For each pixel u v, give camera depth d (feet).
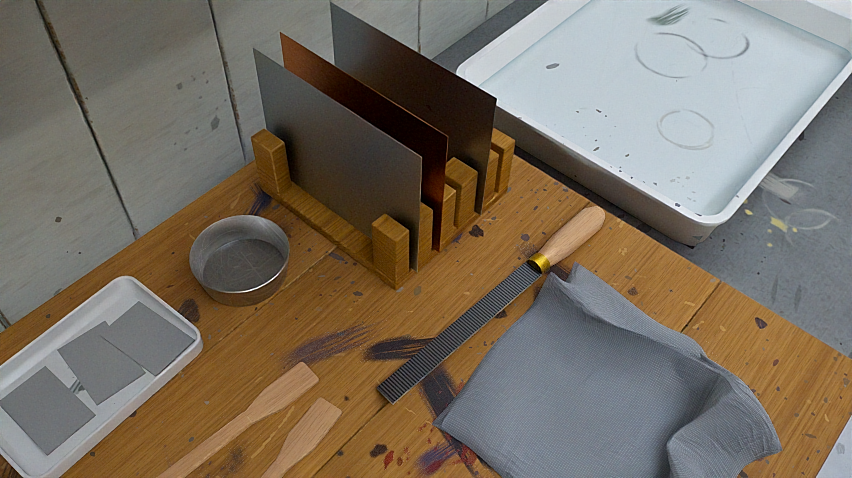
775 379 2.200
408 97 2.400
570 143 2.738
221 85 2.482
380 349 2.226
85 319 2.246
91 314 2.256
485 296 2.294
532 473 2.001
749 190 2.617
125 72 2.167
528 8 3.577
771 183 2.912
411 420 2.092
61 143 2.130
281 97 2.292
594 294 2.268
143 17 2.115
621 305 2.324
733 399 1.903
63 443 2.013
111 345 2.189
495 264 2.432
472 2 3.386
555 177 2.903
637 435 2.072
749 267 2.659
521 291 2.310
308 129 2.294
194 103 2.434
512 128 2.921
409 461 2.019
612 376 2.181
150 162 2.425
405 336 2.257
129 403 2.032
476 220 2.544
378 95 2.131
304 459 2.014
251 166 2.671
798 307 2.559
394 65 2.354
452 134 2.357
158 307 2.270
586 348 2.233
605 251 2.478
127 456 2.006
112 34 2.068
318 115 2.206
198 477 1.976
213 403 2.107
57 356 2.173
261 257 2.404
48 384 2.107
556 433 2.073
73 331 2.222
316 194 2.511
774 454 2.058
